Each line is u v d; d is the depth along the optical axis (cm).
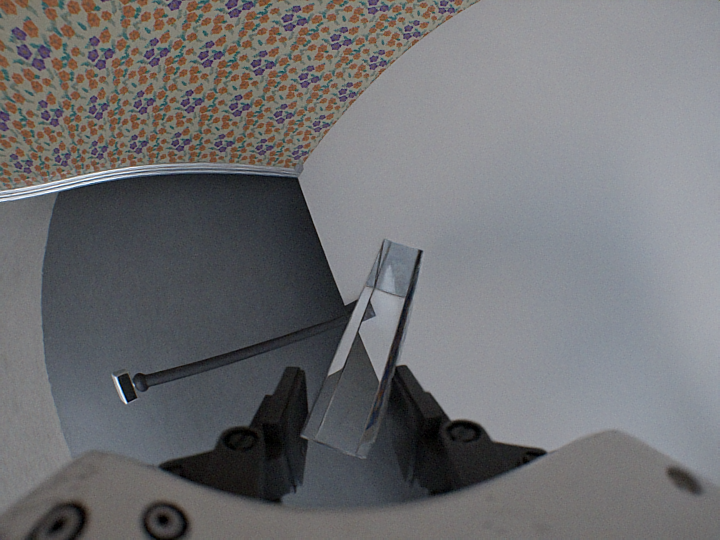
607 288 20.7
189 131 32.4
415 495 55.7
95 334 24.3
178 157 36.3
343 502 43.0
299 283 64.8
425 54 31.4
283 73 31.2
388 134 40.8
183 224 47.9
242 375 45.2
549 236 26.2
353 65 34.8
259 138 44.5
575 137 20.0
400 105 37.8
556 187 24.1
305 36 24.9
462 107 30.5
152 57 13.0
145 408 27.3
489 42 22.9
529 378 29.7
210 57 20.5
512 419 31.6
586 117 17.6
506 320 32.0
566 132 20.8
